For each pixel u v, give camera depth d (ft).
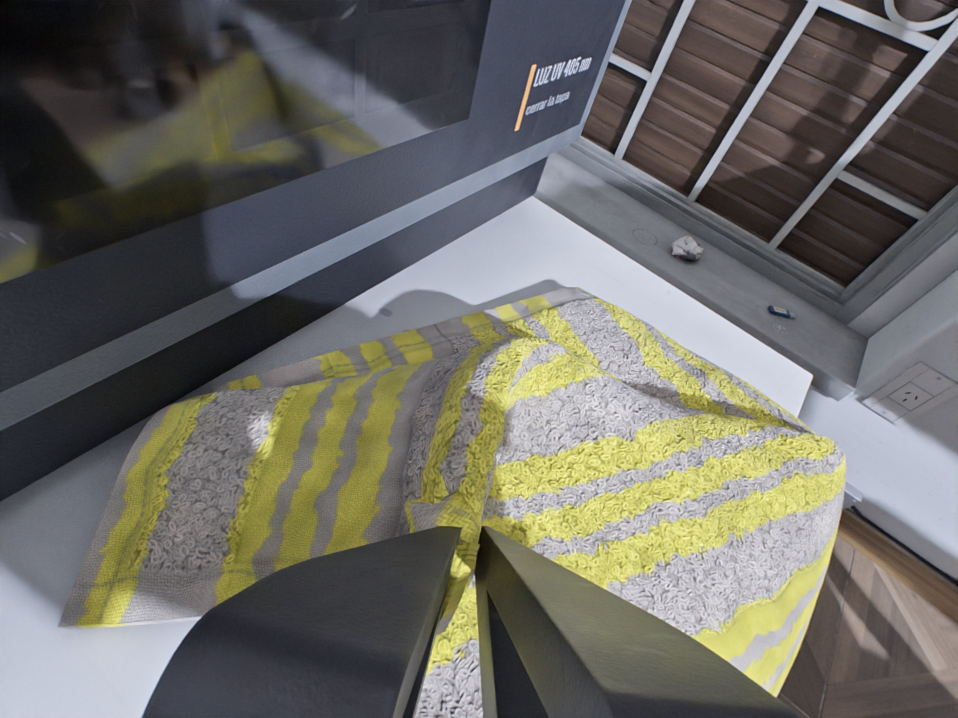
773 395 0.684
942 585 3.101
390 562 0.232
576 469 0.451
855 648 2.917
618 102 3.563
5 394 0.297
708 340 0.729
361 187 0.426
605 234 3.289
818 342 3.015
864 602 3.121
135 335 0.344
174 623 0.375
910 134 2.684
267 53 0.288
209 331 0.427
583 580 0.263
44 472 0.382
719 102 3.174
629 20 3.245
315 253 0.439
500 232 0.788
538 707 0.258
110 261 0.293
